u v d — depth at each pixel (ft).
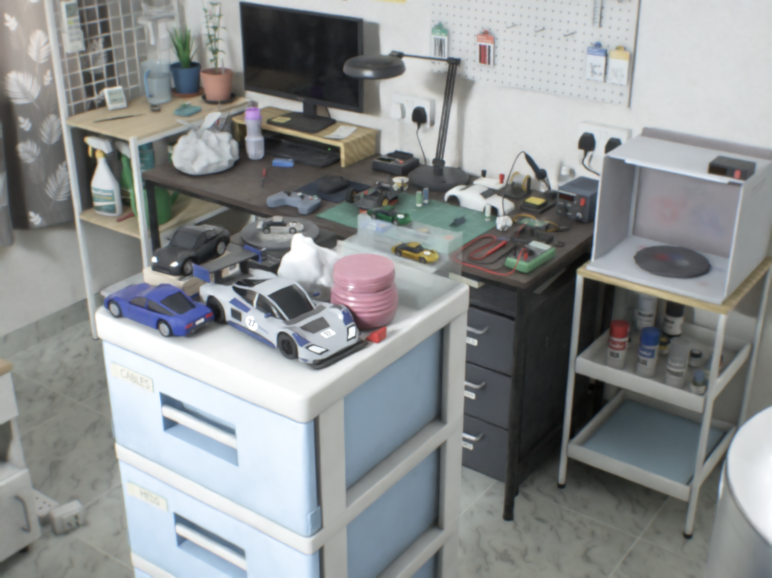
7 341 11.981
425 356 5.135
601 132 9.483
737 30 8.535
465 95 10.349
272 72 11.171
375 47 10.796
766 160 8.333
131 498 5.336
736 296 8.306
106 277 13.008
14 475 8.509
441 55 10.215
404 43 10.560
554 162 10.020
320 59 10.721
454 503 5.715
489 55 9.888
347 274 4.661
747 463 5.043
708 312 9.623
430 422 5.407
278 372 4.403
